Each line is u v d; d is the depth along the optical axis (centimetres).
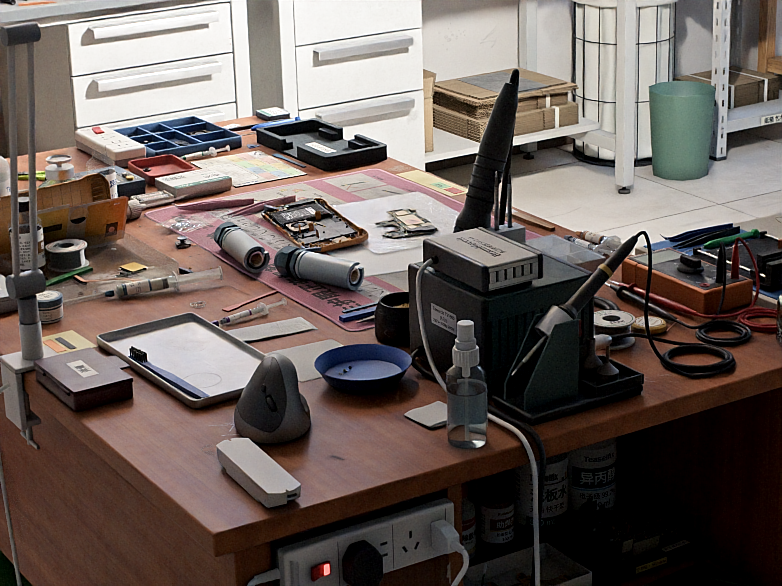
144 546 195.0
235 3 436.4
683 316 216.2
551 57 567.5
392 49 469.6
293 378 186.5
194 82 436.7
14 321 221.3
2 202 240.9
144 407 194.8
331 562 174.3
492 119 206.2
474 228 206.8
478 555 232.6
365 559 173.7
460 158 558.8
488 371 193.2
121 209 246.5
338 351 202.9
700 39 598.1
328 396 196.2
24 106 452.1
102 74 423.5
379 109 468.5
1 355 211.2
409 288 202.6
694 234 242.9
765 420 215.0
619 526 222.9
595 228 495.6
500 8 552.2
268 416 183.7
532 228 250.5
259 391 185.0
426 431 186.6
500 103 205.8
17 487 231.2
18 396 205.6
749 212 505.5
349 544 174.9
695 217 502.4
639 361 203.0
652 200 518.9
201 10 432.4
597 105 552.2
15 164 197.1
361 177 276.5
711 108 533.3
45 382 200.2
